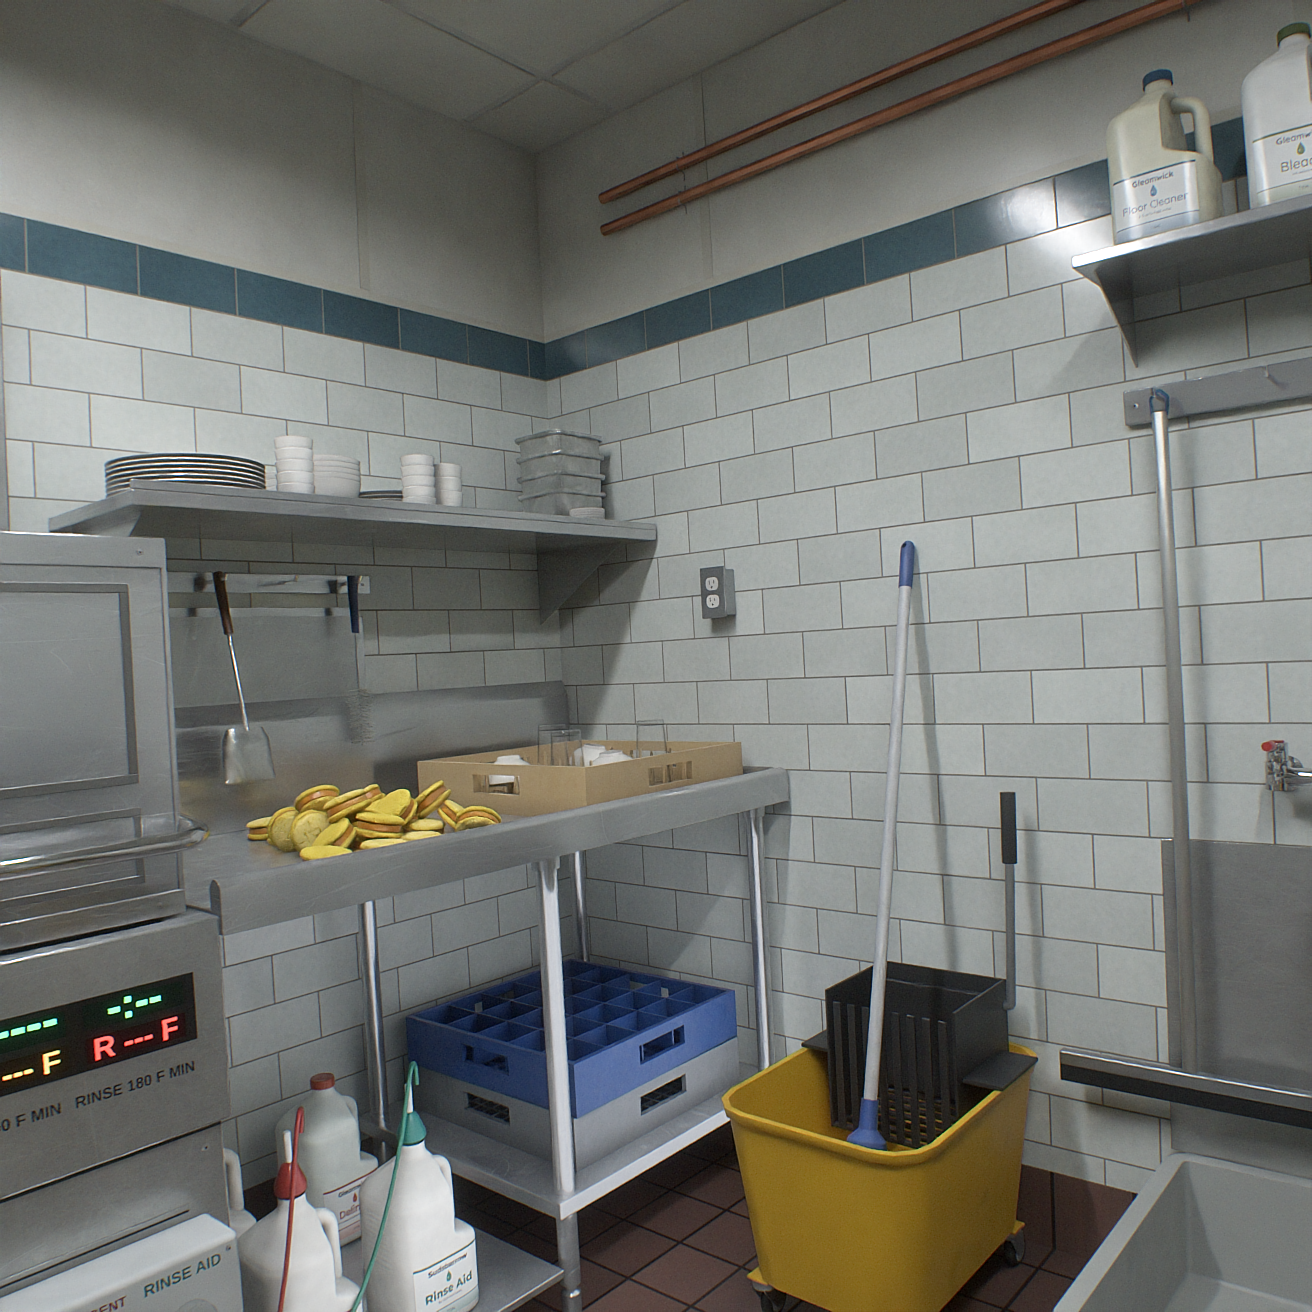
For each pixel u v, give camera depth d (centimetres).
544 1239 212.2
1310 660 167.6
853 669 222.6
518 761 226.2
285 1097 215.3
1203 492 177.1
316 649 225.2
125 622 131.2
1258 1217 171.7
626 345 260.5
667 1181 233.9
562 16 217.2
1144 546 183.7
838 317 221.6
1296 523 168.1
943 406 207.2
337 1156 192.9
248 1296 151.3
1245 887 174.4
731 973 246.6
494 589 263.1
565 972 260.0
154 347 200.9
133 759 131.3
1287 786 164.1
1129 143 163.9
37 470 184.3
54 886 123.8
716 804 213.5
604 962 273.4
